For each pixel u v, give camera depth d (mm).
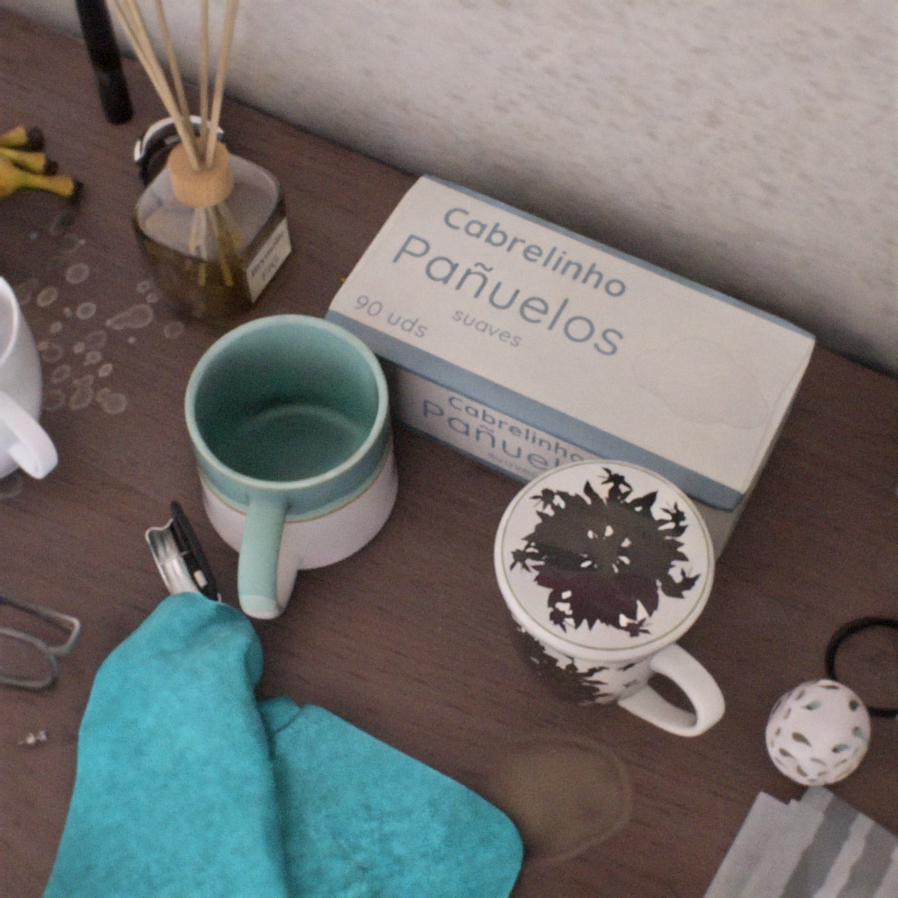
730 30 682
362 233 839
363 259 755
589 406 713
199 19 869
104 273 825
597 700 666
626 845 672
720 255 814
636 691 678
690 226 806
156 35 903
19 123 878
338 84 856
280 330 716
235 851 651
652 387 718
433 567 739
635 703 676
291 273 825
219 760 668
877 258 755
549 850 671
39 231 839
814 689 646
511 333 733
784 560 742
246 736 668
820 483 763
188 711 674
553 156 815
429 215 768
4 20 919
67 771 687
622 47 723
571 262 754
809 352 730
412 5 772
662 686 709
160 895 648
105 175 859
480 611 728
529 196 854
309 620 725
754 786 686
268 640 719
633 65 730
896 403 787
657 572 617
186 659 681
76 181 839
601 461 642
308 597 731
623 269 753
